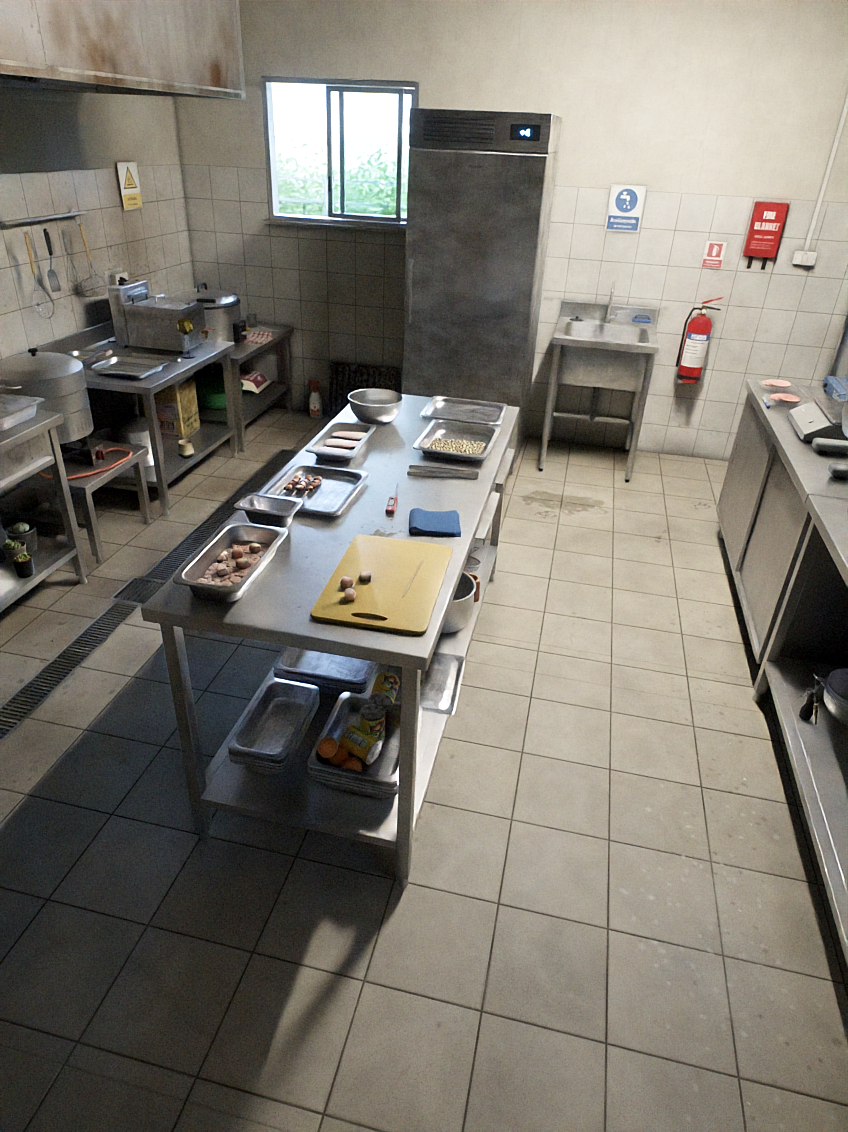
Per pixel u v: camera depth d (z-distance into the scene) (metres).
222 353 4.242
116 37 2.666
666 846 2.240
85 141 3.953
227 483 4.364
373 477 2.445
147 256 4.646
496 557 3.451
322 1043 1.720
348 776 2.051
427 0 4.122
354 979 1.853
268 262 5.041
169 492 4.227
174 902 2.014
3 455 2.757
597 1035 1.760
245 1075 1.655
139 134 4.389
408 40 4.234
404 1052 1.710
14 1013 1.750
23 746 2.488
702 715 2.761
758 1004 1.839
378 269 4.897
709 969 1.912
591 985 1.863
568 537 3.948
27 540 3.157
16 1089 1.614
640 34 3.982
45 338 3.879
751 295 4.473
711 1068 1.707
